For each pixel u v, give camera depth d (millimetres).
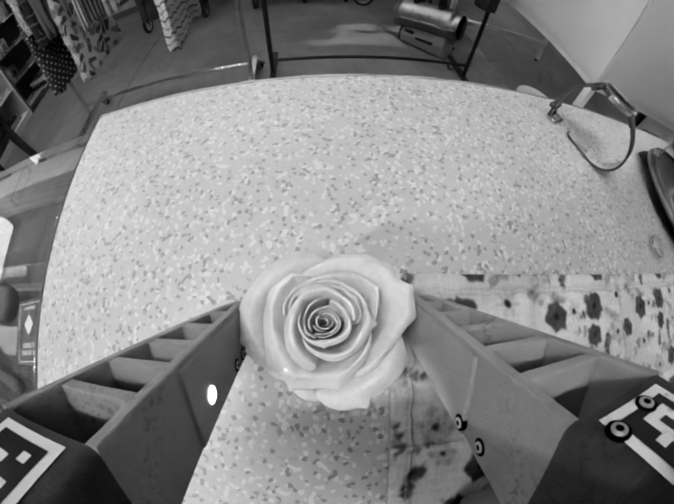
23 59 1293
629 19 402
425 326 86
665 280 140
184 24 977
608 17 484
